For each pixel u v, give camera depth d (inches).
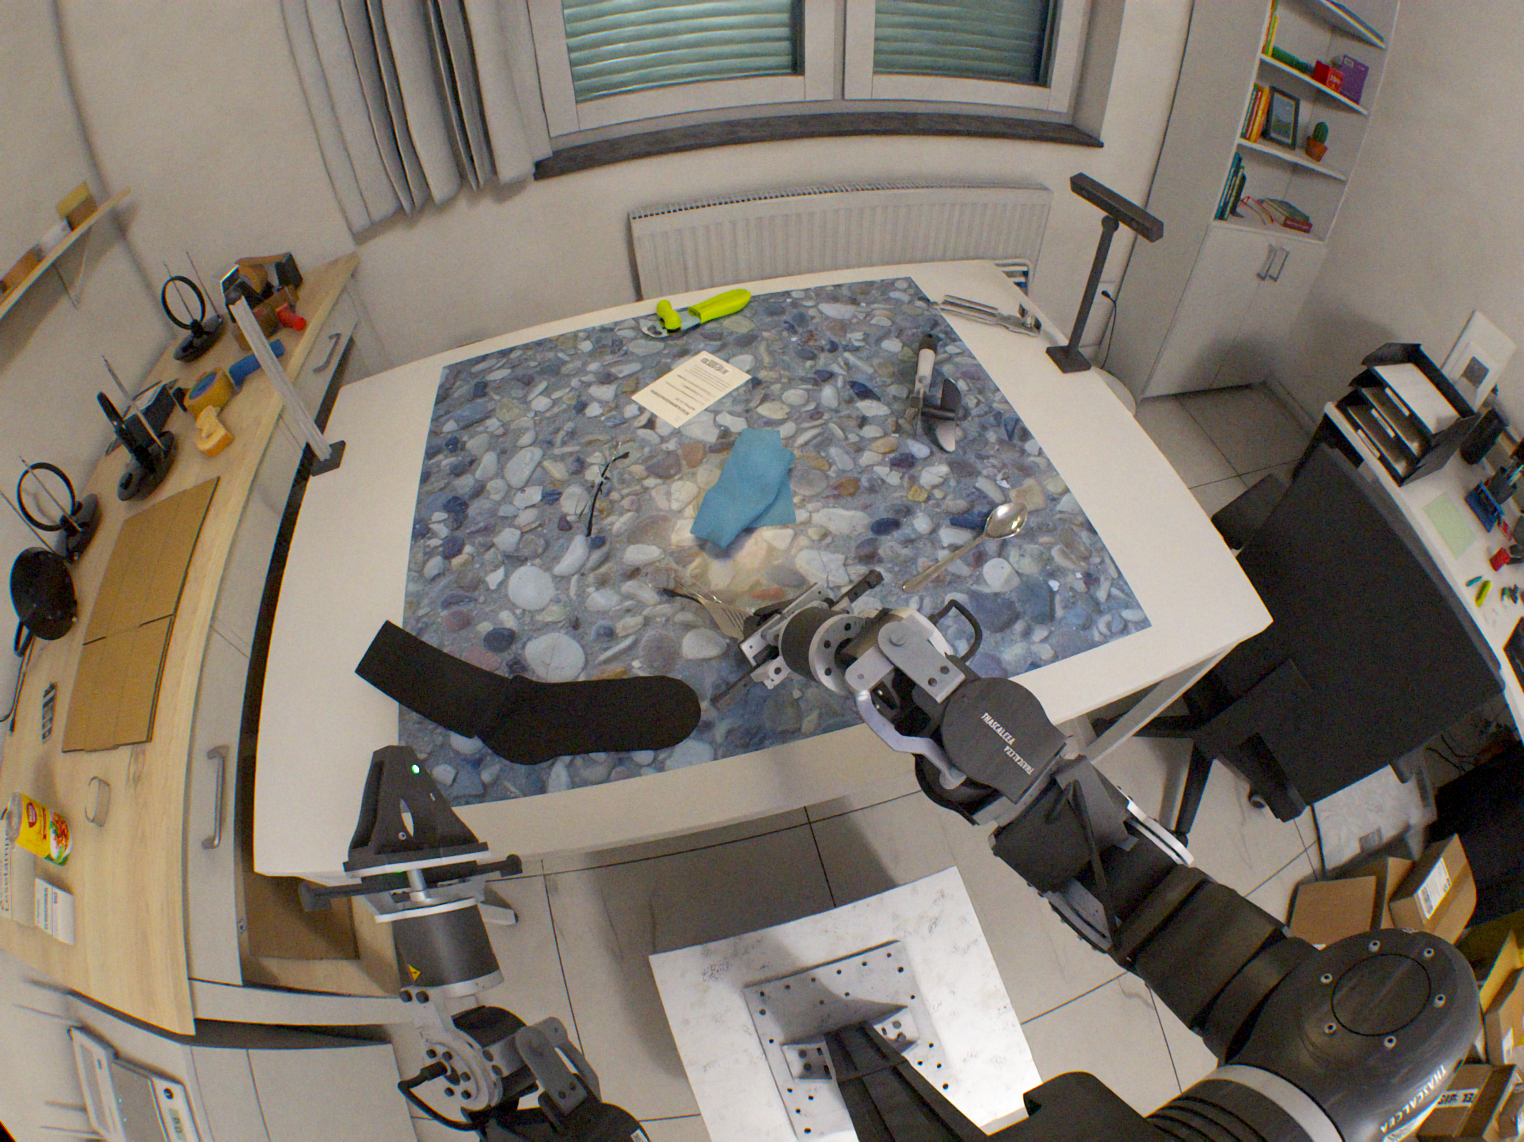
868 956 27.94
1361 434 38.38
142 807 15.54
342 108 30.86
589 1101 9.32
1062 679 24.91
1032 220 61.91
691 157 51.89
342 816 20.72
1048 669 25.21
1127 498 30.85
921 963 27.87
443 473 32.30
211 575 23.81
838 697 24.72
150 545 24.27
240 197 36.23
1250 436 78.98
